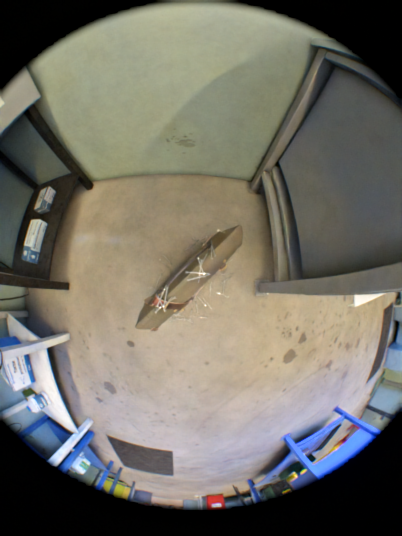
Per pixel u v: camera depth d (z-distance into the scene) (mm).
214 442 420
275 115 355
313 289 308
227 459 330
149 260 686
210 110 390
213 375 573
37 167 464
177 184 785
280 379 562
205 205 760
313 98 176
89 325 594
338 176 229
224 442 418
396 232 88
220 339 619
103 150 548
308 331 629
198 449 390
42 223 487
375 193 128
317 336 621
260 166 635
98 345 573
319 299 672
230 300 661
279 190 566
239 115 397
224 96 318
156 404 510
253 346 613
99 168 676
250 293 671
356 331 615
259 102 316
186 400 528
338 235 262
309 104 208
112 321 611
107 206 742
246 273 691
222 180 804
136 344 594
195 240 716
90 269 660
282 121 372
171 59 161
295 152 392
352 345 588
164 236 714
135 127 454
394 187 71
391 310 638
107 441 325
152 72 206
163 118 427
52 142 317
